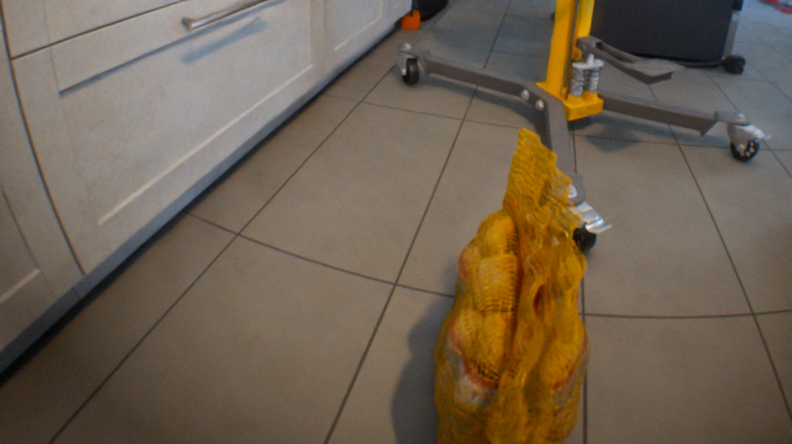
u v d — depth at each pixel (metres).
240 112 0.789
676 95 1.475
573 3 1.147
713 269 0.667
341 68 1.429
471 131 1.156
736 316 0.550
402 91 1.355
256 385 0.396
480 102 1.333
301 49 1.024
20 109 0.323
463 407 0.270
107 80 0.464
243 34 0.786
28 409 0.202
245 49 0.796
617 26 1.805
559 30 1.181
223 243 0.636
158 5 0.549
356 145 1.028
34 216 0.317
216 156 0.702
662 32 1.779
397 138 1.084
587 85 1.173
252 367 0.422
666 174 0.992
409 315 0.568
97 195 0.432
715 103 1.417
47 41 0.359
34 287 0.290
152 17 0.538
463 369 0.315
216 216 0.697
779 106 1.397
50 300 0.309
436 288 0.629
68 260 0.355
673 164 1.036
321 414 0.379
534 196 0.387
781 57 1.989
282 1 0.918
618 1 1.783
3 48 0.297
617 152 1.092
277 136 1.011
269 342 0.470
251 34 0.813
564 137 0.965
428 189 0.894
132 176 0.504
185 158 0.619
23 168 0.313
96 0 0.433
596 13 1.808
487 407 0.266
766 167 1.006
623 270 0.683
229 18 0.726
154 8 0.541
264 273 0.596
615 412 0.408
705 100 1.440
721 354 0.480
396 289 0.617
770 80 1.659
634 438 0.365
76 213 0.384
